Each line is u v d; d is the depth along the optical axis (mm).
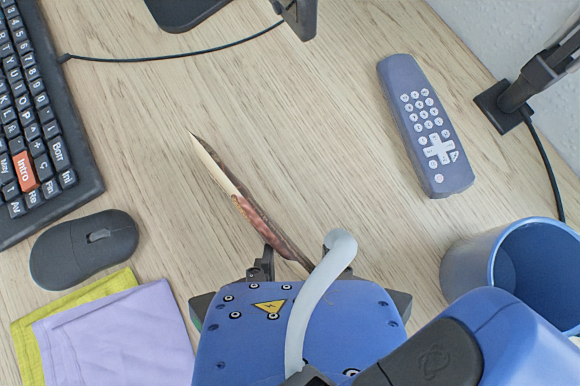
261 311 162
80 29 389
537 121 335
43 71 355
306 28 235
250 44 371
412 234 313
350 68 359
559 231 221
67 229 290
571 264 227
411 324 292
